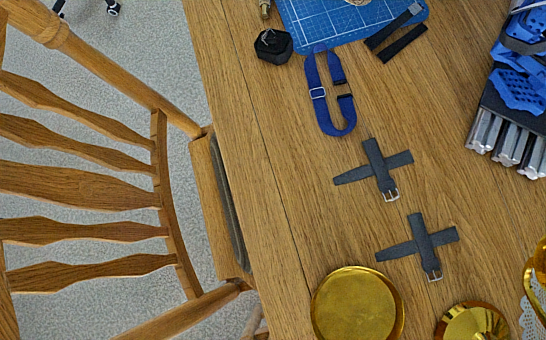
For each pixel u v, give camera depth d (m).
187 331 1.142
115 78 0.510
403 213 0.429
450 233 0.413
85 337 1.177
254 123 0.484
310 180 0.454
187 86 1.369
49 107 0.378
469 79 0.460
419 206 0.429
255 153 0.473
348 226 0.434
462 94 0.456
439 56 0.474
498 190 0.420
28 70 1.510
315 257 0.430
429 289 0.403
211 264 1.188
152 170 0.589
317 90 0.477
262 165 0.467
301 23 0.511
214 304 0.573
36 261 1.272
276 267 0.433
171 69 1.398
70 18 1.551
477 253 0.406
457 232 0.414
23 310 1.231
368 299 0.406
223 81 0.506
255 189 0.461
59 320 1.204
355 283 0.413
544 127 0.396
